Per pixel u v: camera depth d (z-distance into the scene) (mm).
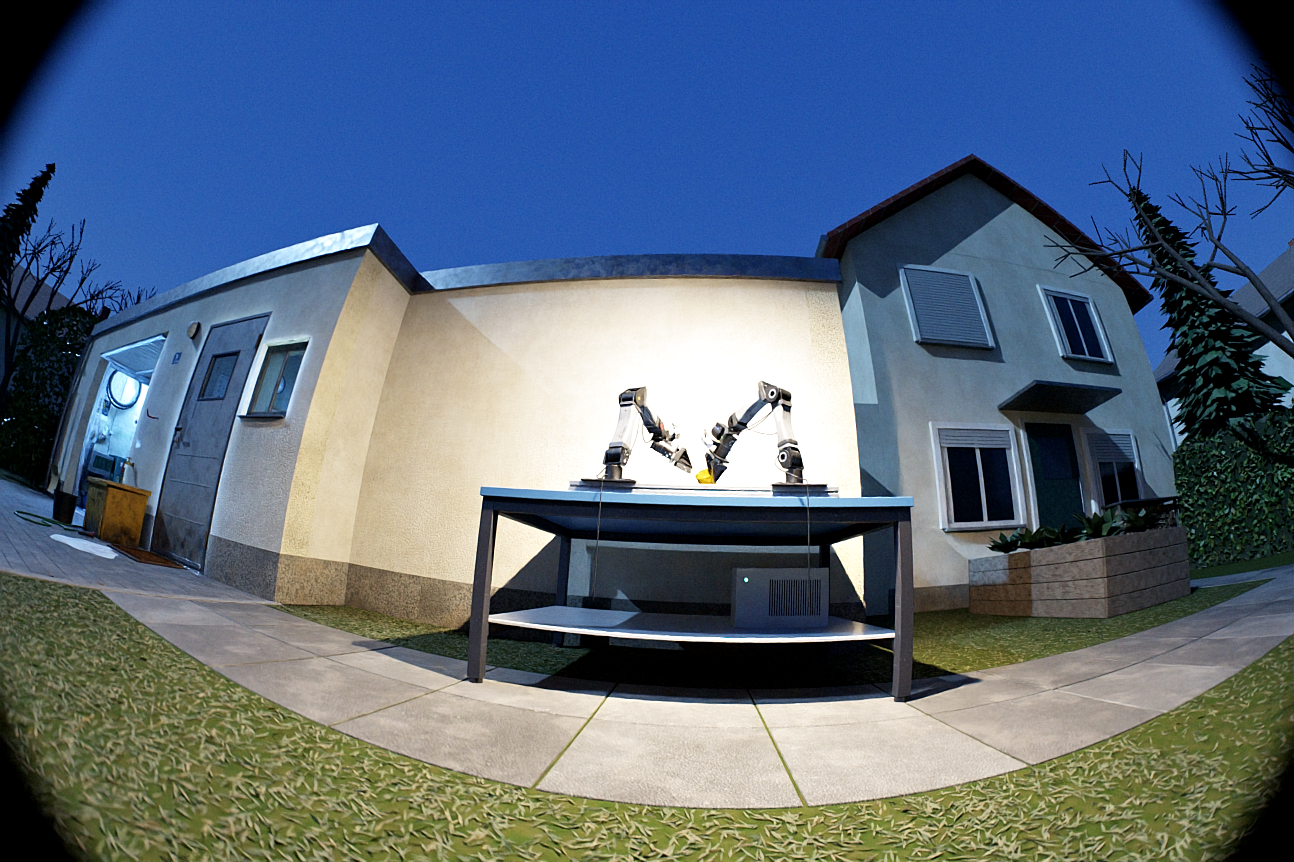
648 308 3068
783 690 1508
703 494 1495
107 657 500
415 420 2969
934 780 624
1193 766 277
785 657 2235
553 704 1237
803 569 1765
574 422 2848
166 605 1113
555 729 1013
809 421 2711
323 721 733
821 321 2924
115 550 1653
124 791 207
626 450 1654
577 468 2750
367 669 1238
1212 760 256
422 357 3133
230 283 2912
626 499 1501
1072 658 1273
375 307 2924
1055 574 2594
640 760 852
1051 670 1193
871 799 604
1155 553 2005
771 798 657
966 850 377
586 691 1434
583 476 2731
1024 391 4564
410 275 3262
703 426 2763
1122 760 433
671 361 2922
